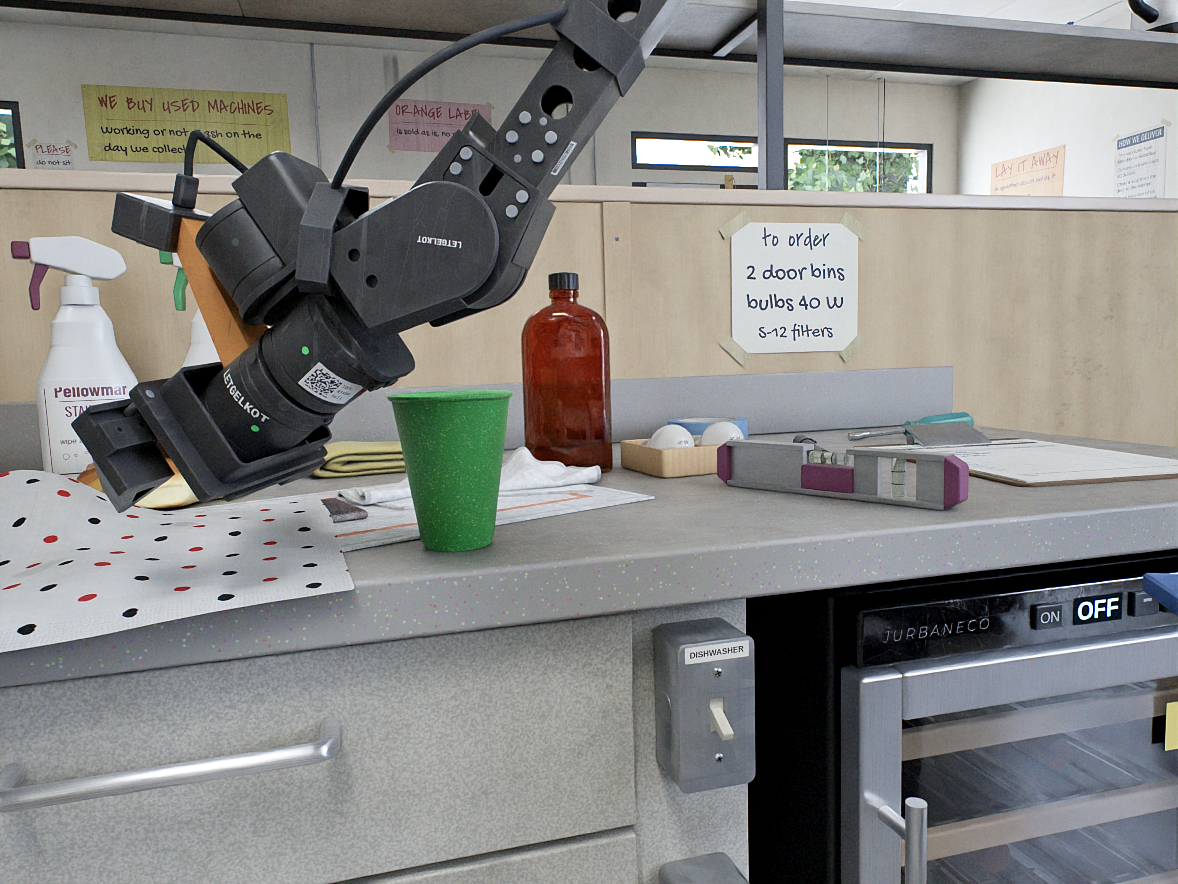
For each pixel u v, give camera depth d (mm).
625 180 5528
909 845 662
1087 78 1725
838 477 721
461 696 552
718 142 5704
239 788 519
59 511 608
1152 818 930
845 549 591
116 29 4656
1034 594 728
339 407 462
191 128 4801
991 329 1377
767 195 1241
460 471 554
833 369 1305
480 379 1156
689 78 5579
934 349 1351
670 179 5611
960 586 737
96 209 1011
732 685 573
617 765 588
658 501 734
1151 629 784
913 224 1318
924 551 609
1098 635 754
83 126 4662
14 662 455
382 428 1104
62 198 1001
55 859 495
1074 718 815
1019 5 4696
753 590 574
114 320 1028
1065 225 1396
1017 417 1408
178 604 469
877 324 1318
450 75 5163
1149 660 767
